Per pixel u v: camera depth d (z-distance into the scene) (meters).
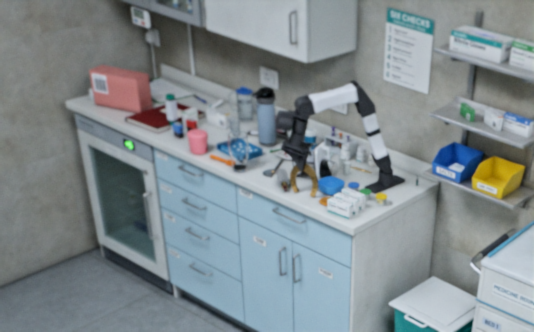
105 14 3.859
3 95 3.599
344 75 3.454
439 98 3.213
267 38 3.190
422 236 3.477
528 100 2.978
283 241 3.297
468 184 3.106
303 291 3.369
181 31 3.948
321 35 3.131
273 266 3.414
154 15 4.014
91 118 3.696
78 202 4.161
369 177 3.376
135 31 4.036
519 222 3.255
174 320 3.887
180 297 4.056
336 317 3.317
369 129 3.122
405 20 3.133
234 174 3.273
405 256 3.421
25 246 4.003
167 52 4.084
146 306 3.962
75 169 4.066
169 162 3.521
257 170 3.326
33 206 3.950
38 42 3.636
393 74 3.287
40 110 3.777
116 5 3.889
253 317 3.680
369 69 3.357
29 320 3.775
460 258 3.534
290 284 3.401
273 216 3.262
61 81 3.807
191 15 3.393
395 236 3.279
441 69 3.144
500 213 3.292
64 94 3.848
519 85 2.972
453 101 3.179
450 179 3.121
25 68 3.634
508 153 3.136
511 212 3.256
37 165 3.879
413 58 3.192
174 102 3.480
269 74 3.706
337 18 3.170
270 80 3.713
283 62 3.633
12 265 3.984
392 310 3.520
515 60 2.777
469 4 2.943
